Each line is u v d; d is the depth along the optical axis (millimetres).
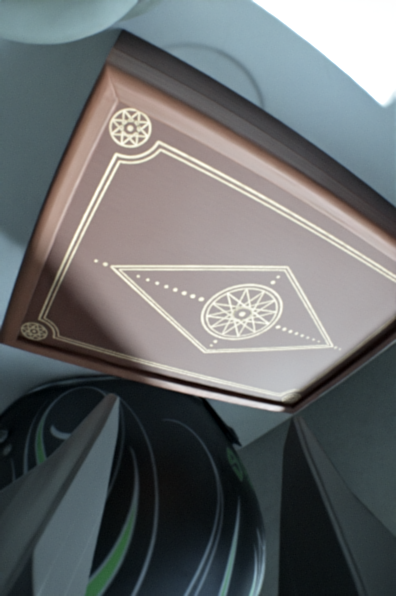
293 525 76
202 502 239
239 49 156
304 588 63
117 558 198
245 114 142
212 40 152
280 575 77
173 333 185
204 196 133
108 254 147
